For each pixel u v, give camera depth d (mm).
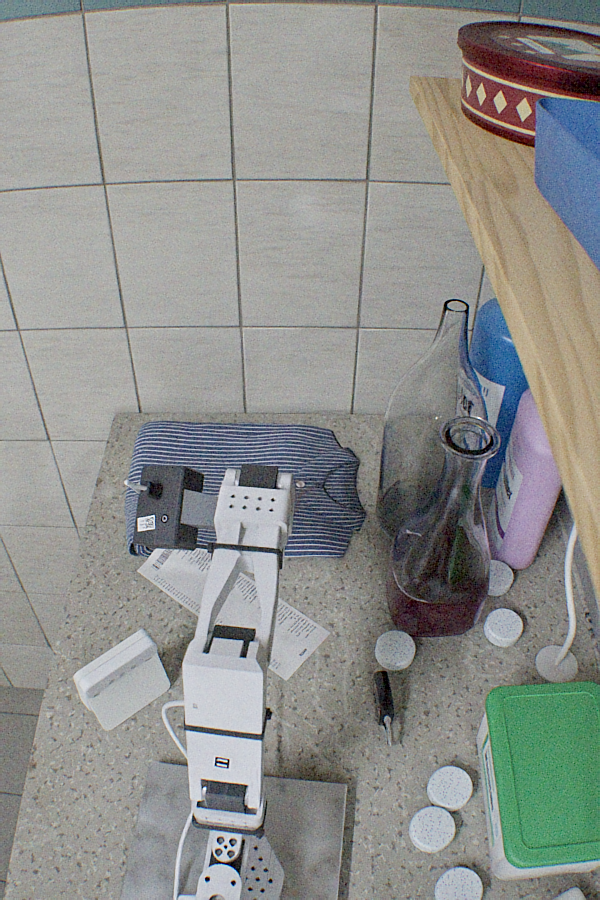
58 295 912
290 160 785
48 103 735
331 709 709
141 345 967
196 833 600
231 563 520
